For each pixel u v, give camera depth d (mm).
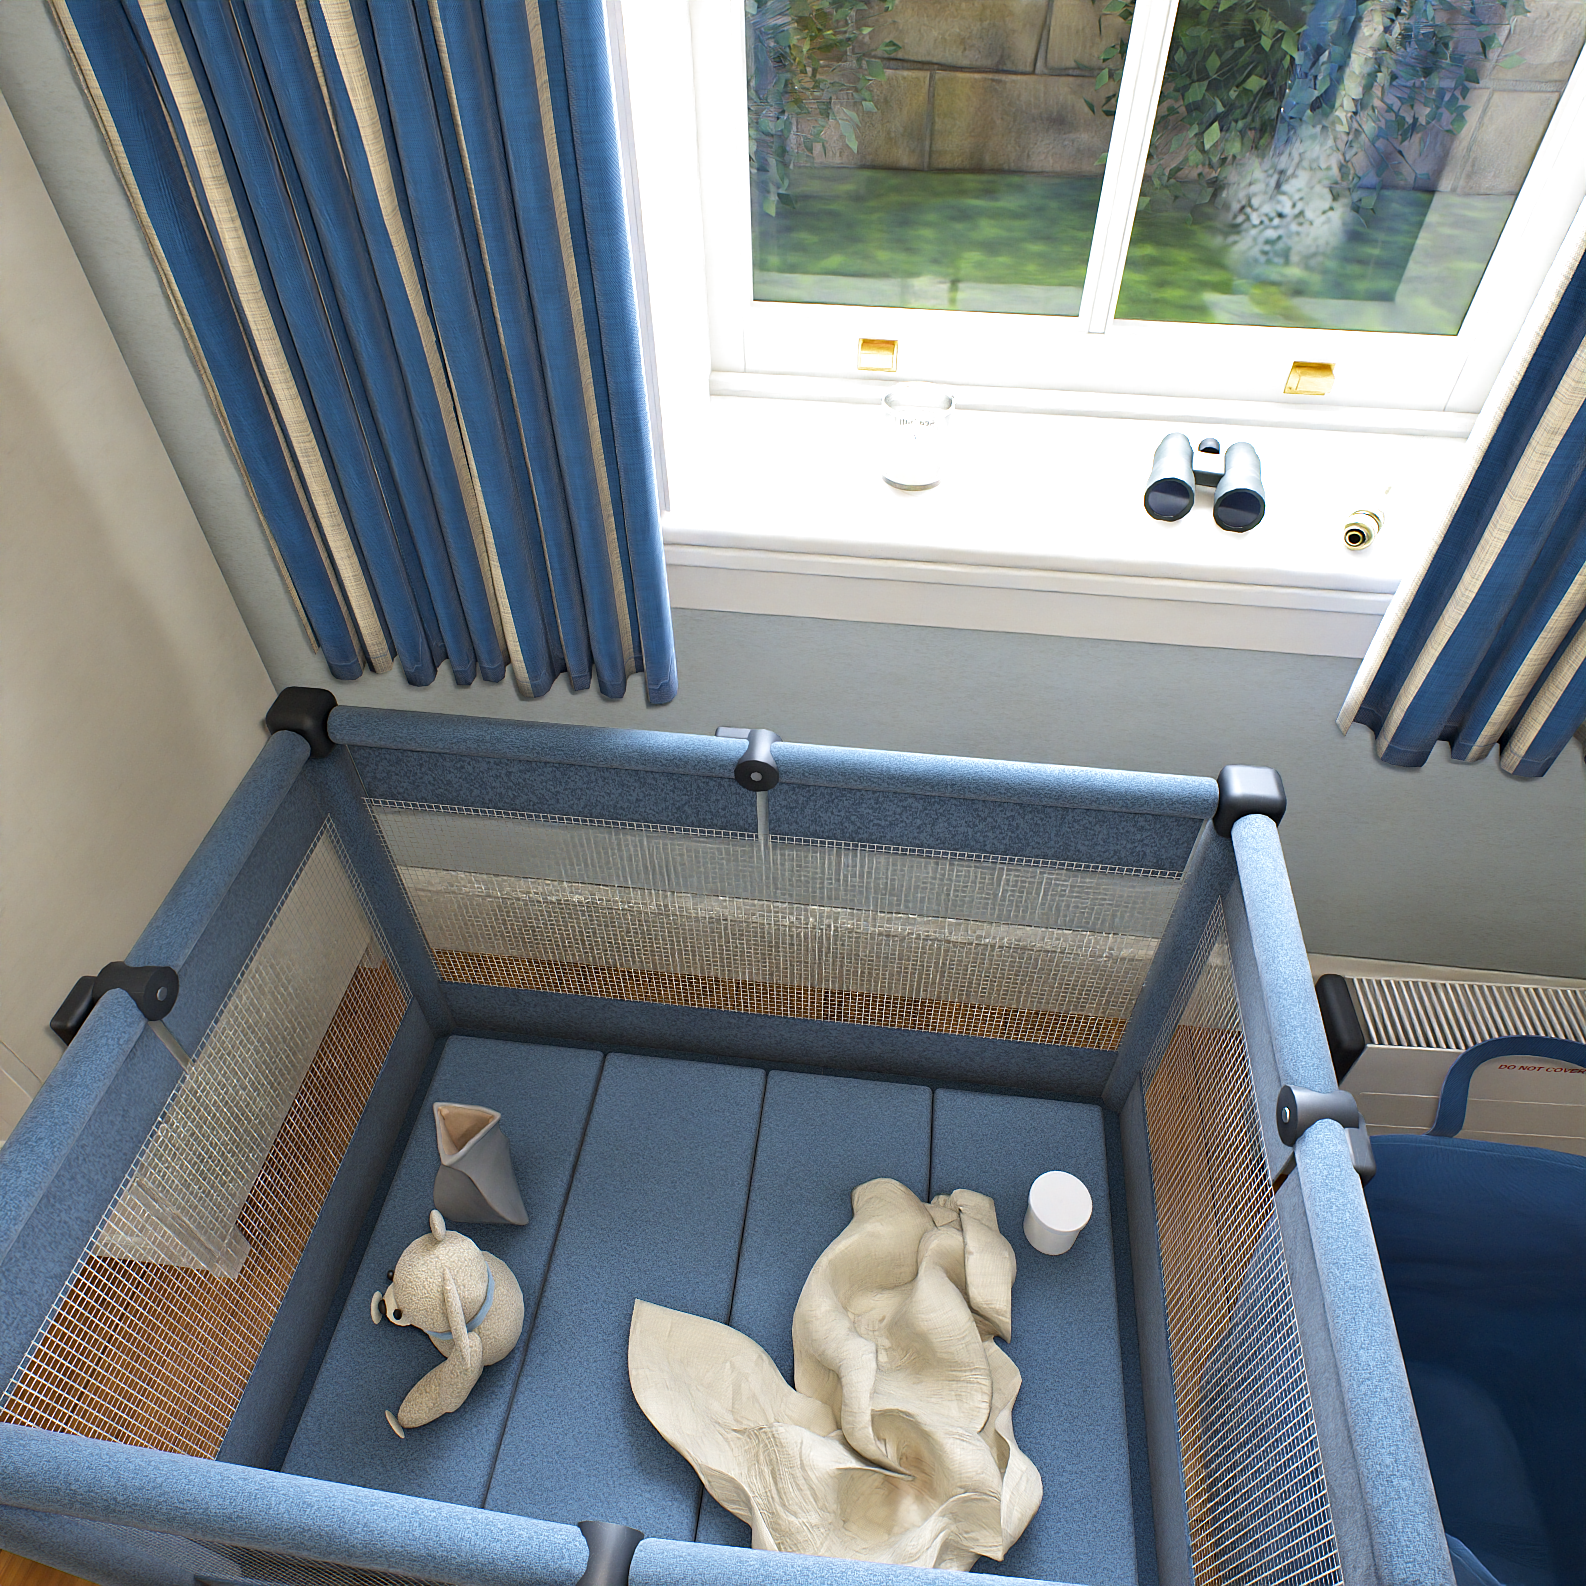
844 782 1115
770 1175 1422
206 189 847
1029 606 1218
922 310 1323
